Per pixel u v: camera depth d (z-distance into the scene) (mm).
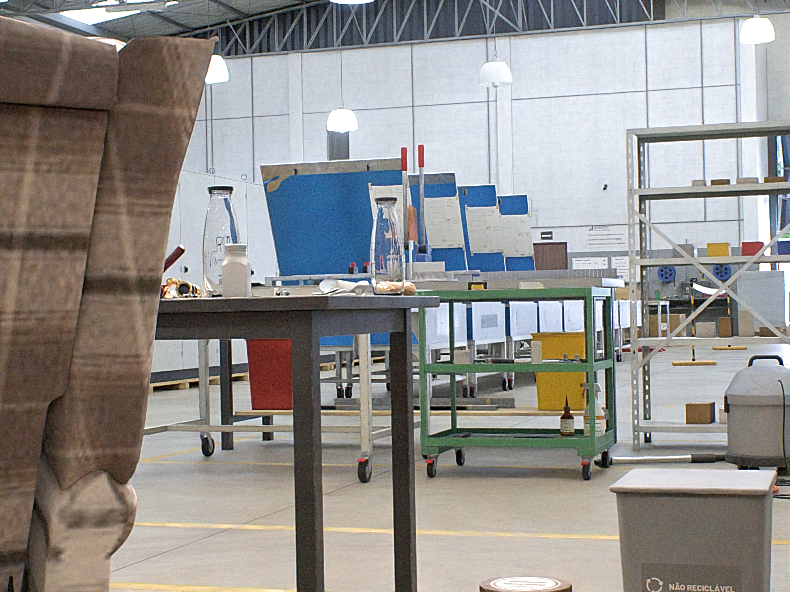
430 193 11160
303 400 2539
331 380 11099
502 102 30758
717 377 13990
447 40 31119
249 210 15472
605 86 30128
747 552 2565
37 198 1434
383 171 9966
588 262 30212
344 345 10498
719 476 2729
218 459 7104
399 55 31528
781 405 5898
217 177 14715
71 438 1539
